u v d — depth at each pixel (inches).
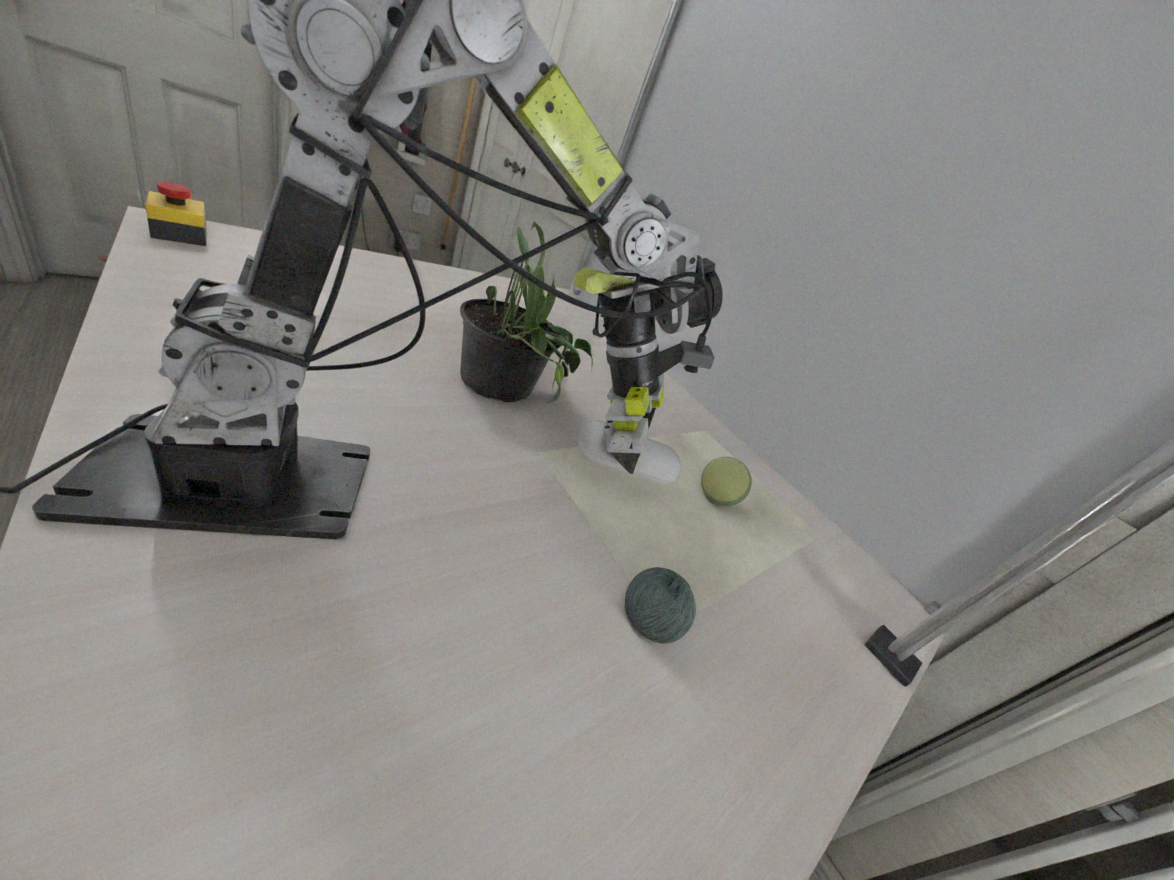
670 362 18.74
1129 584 22.91
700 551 22.63
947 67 24.36
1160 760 22.28
